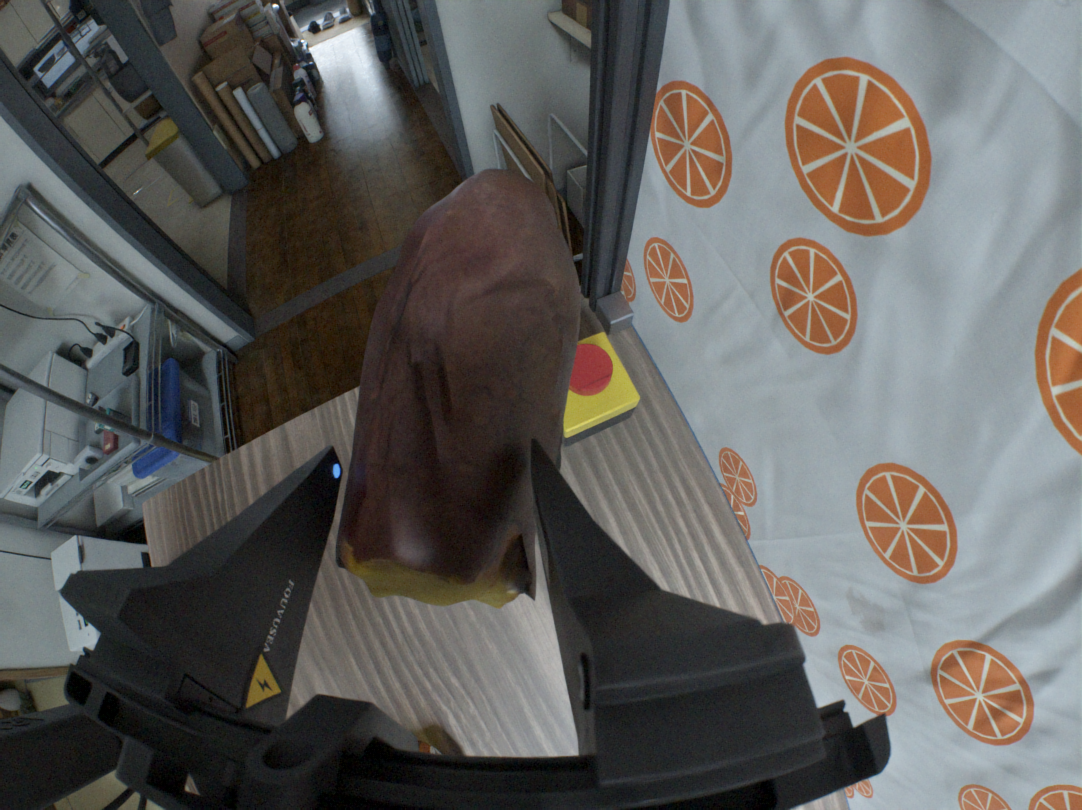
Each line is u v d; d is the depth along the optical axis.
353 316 1.278
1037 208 0.054
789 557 0.283
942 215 0.089
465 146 1.012
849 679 0.230
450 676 0.328
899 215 0.106
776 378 0.227
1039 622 0.075
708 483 0.372
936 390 0.119
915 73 0.069
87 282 0.679
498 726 0.312
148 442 0.727
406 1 1.240
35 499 0.651
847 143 0.111
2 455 0.563
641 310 0.382
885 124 0.091
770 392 0.239
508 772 0.051
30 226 0.431
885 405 0.150
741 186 0.182
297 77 1.549
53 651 0.544
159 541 0.369
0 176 0.278
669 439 0.386
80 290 0.677
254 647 0.075
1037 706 0.066
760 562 0.337
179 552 0.365
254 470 0.392
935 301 0.106
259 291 1.344
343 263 1.351
